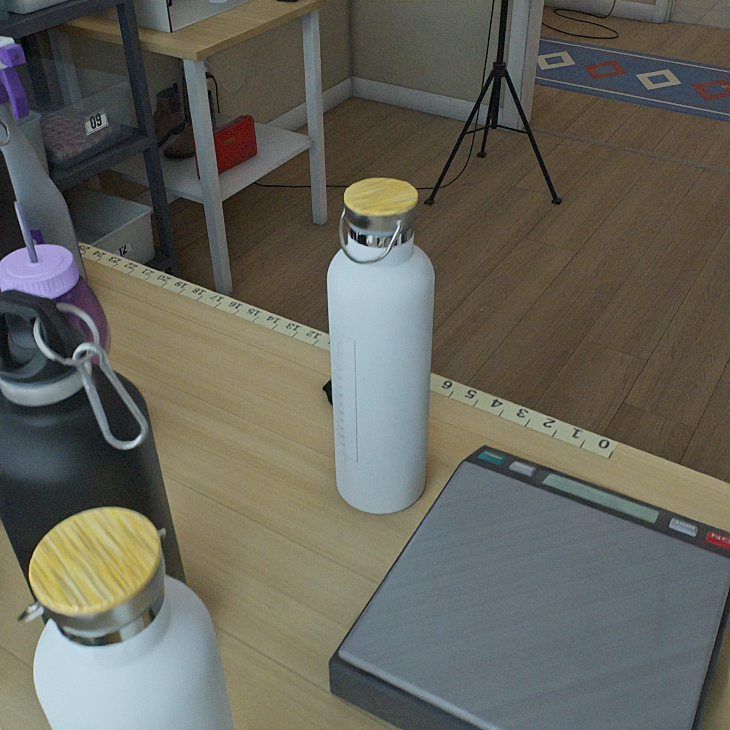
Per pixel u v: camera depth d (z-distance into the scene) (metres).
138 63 2.082
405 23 3.437
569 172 3.127
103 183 2.695
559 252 2.680
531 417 0.756
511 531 0.588
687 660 0.508
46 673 0.328
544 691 0.493
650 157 3.221
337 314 0.567
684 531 0.610
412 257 0.555
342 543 0.646
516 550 0.575
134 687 0.320
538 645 0.517
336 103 3.658
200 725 0.348
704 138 3.354
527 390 2.150
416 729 0.513
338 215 2.887
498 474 0.631
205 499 0.683
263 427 0.750
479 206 2.927
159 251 2.437
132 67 2.084
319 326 2.378
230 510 0.673
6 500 0.432
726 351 2.269
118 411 0.439
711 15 4.630
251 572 0.625
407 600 0.544
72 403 0.424
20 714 0.540
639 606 0.538
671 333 2.335
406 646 0.518
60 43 2.310
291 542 0.647
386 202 0.527
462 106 3.485
